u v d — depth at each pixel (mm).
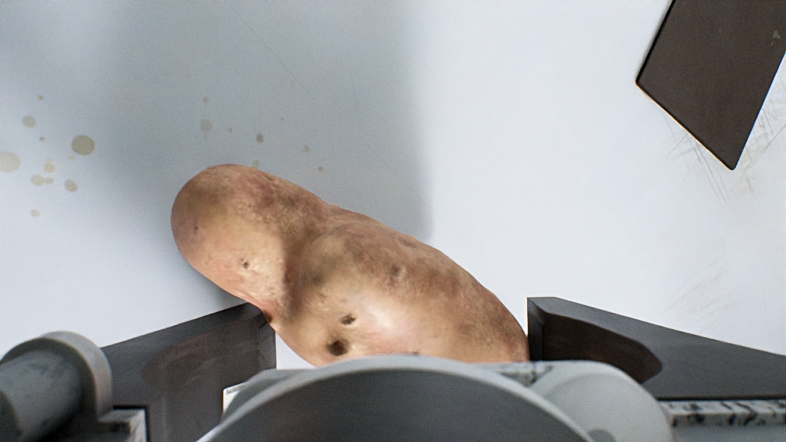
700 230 253
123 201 145
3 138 132
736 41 244
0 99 131
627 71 220
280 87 160
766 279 282
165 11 144
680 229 247
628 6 216
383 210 180
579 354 125
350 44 167
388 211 180
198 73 149
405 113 179
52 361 72
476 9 186
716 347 100
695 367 89
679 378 84
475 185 194
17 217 135
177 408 111
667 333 111
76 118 138
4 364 68
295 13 159
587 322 122
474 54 187
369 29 170
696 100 237
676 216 245
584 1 206
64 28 135
